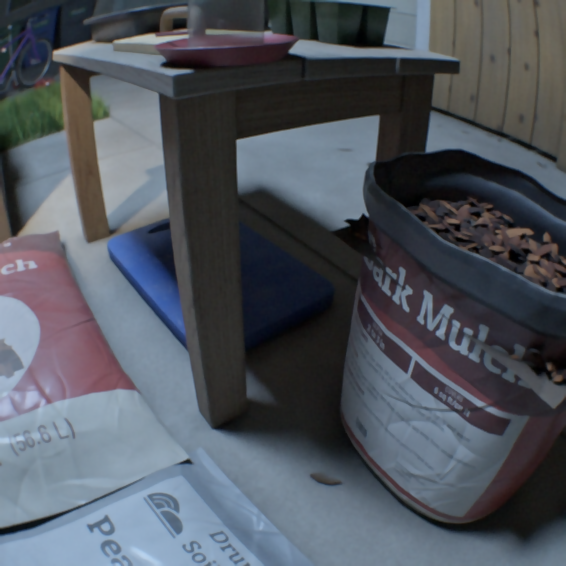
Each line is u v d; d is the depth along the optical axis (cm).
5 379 49.6
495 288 30.1
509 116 169.9
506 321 31.3
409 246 36.3
